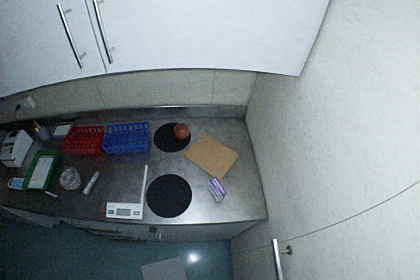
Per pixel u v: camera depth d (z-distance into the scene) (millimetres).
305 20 291
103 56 359
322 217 348
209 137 890
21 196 639
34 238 1239
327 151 343
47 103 792
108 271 1191
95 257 1245
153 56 378
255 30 327
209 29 329
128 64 388
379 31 156
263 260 673
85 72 387
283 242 525
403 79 139
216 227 793
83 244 1297
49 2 216
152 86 799
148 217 650
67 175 690
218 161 809
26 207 612
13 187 660
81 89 759
